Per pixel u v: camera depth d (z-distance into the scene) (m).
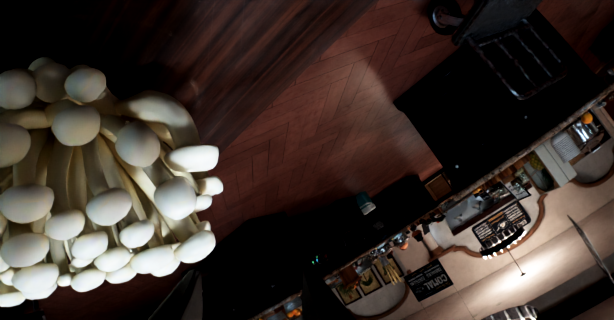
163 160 0.155
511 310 3.970
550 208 9.330
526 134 2.286
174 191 0.130
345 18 0.209
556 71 2.188
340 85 2.052
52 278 0.110
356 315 12.606
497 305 7.410
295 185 3.419
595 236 7.055
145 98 0.145
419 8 1.735
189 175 0.159
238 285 3.693
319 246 4.294
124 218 0.124
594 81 2.038
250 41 0.184
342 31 0.220
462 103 2.537
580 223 8.723
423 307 11.280
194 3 0.143
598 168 8.702
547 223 9.367
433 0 1.732
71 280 0.123
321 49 0.226
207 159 0.143
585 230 7.918
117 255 0.123
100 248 0.114
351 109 2.471
